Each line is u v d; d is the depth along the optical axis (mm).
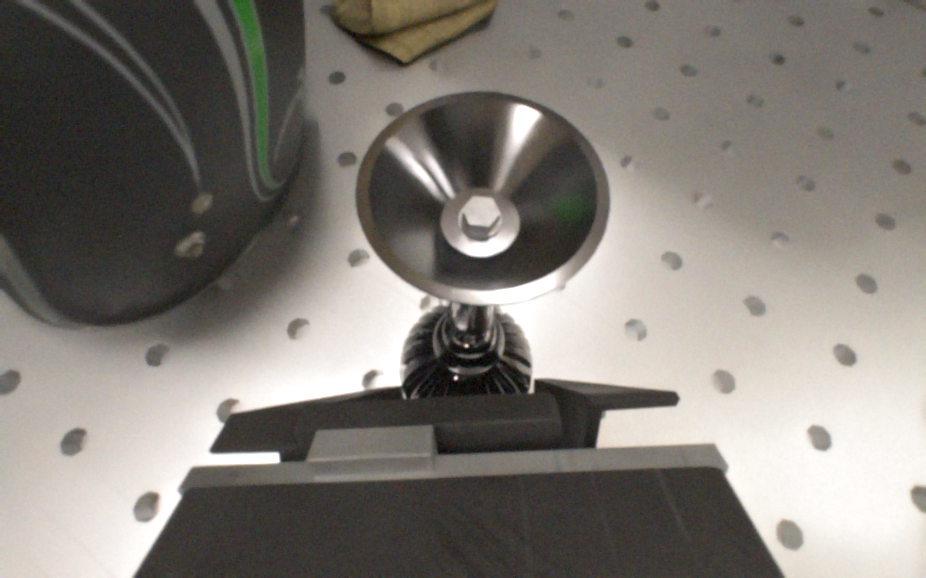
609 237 243
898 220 253
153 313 191
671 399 85
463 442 80
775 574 57
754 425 205
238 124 157
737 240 244
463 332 111
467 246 67
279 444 82
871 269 239
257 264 230
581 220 59
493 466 75
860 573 182
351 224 241
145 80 117
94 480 188
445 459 77
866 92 292
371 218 57
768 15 320
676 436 202
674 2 323
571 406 104
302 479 75
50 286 137
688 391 210
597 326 222
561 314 224
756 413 207
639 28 311
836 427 206
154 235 154
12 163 104
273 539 66
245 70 148
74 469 189
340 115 271
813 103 287
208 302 221
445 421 78
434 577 60
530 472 73
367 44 296
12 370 206
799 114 283
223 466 79
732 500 66
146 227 148
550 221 64
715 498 67
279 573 62
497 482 72
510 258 63
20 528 180
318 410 83
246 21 140
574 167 63
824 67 301
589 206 60
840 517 191
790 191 259
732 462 198
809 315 228
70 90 104
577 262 55
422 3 280
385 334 217
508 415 78
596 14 315
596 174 61
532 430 79
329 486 73
